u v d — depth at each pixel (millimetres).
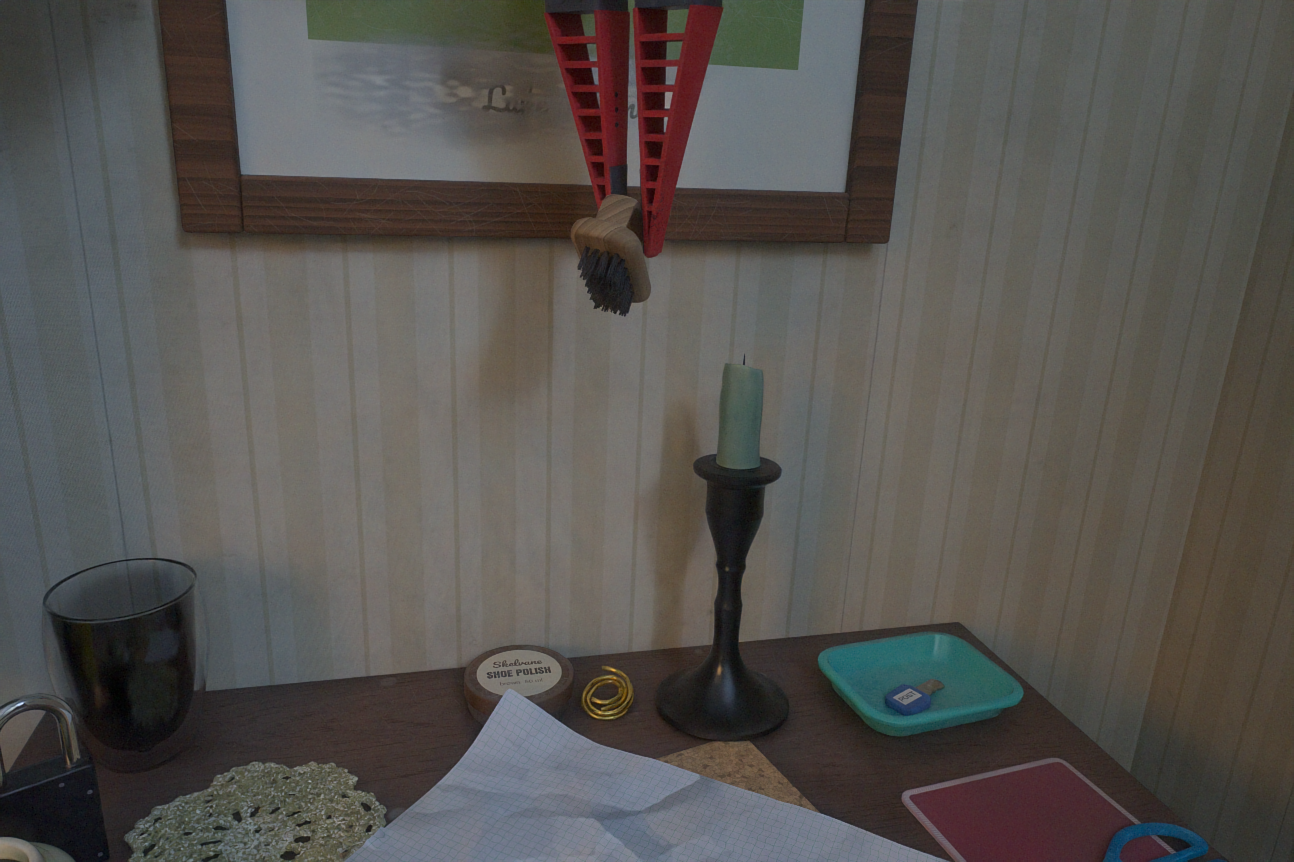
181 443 597
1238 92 700
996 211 683
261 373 595
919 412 720
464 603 678
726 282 650
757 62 597
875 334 690
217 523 618
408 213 566
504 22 555
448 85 558
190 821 520
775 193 617
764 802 553
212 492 611
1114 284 726
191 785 554
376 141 558
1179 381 770
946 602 783
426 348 615
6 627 606
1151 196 710
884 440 720
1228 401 776
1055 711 665
